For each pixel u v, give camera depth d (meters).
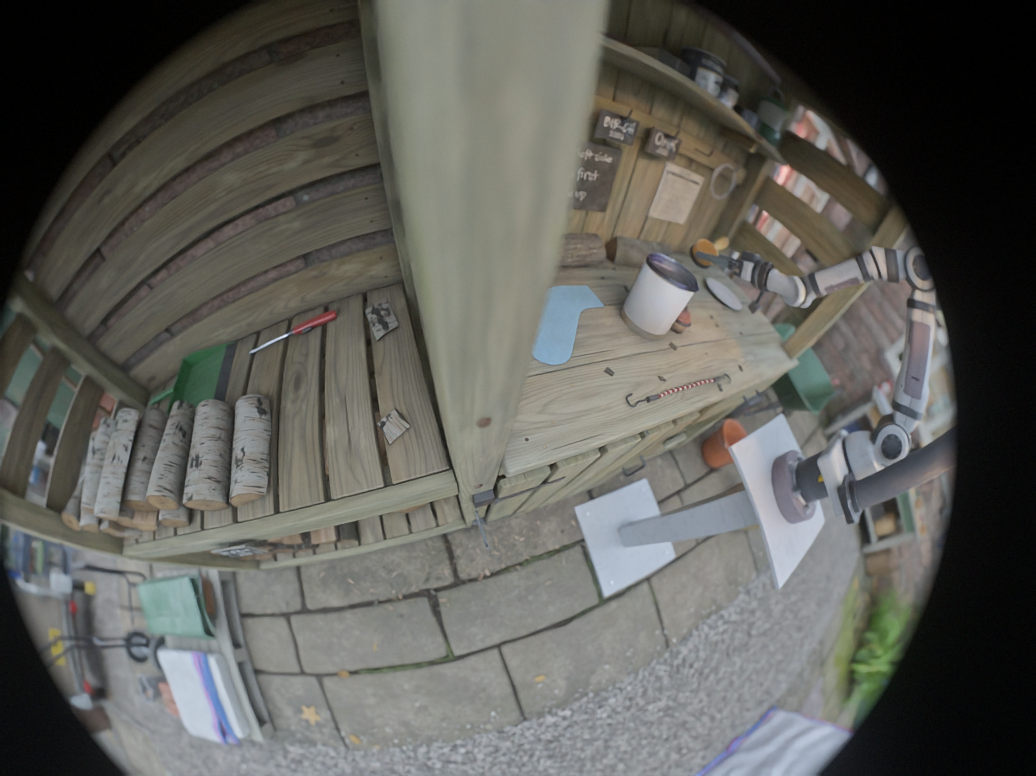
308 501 0.418
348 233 0.492
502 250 0.106
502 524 1.172
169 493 0.299
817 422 1.408
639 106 0.272
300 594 1.007
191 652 0.603
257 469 0.402
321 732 0.688
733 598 0.921
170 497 0.299
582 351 0.479
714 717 0.608
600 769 0.591
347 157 0.334
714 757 0.446
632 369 0.465
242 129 0.182
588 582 1.047
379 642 0.935
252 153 0.236
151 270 0.290
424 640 0.948
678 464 1.280
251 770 0.448
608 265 0.631
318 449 0.460
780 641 0.718
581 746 0.683
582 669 0.871
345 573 1.063
